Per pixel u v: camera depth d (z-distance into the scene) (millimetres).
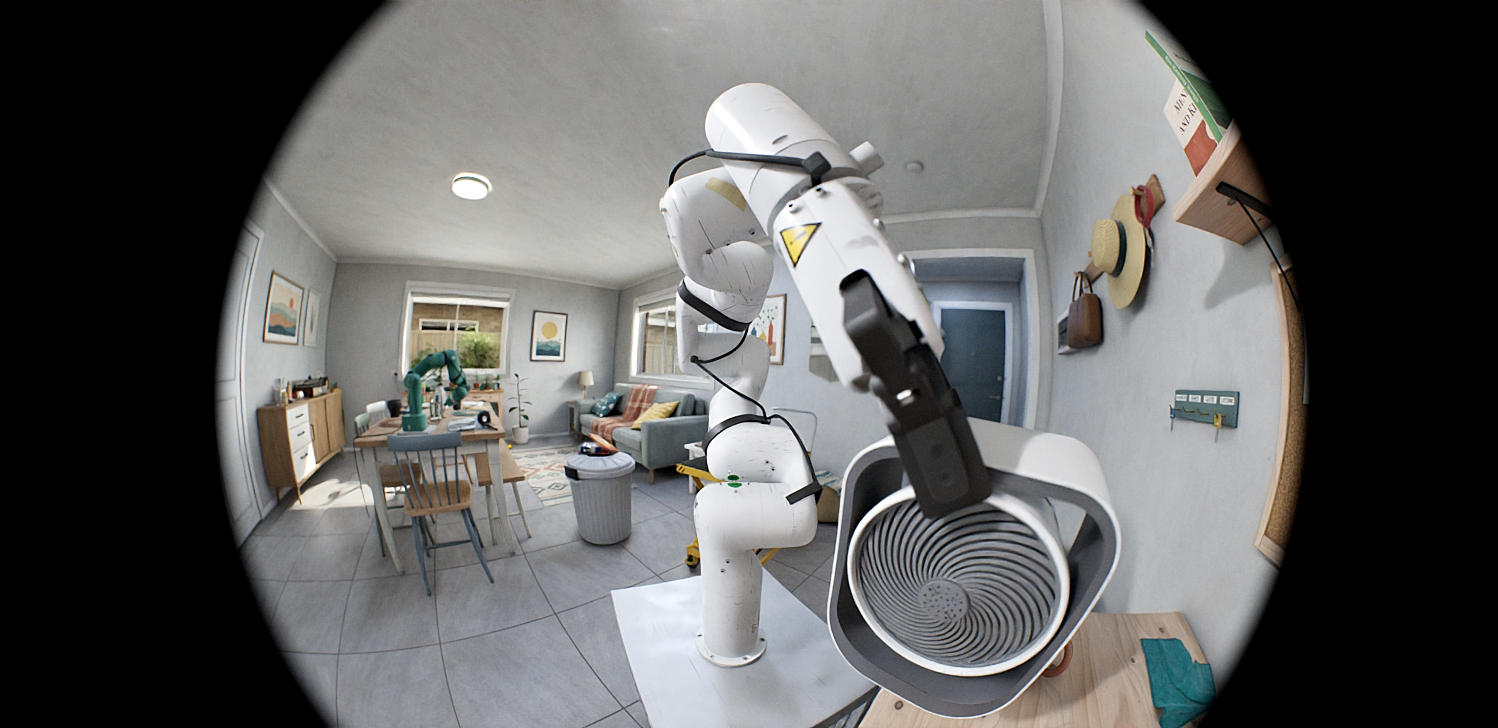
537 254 2933
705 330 3630
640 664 360
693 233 234
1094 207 602
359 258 1323
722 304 455
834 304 127
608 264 3594
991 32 368
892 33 561
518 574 1161
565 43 530
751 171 159
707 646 415
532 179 1495
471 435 1118
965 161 1244
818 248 128
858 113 1097
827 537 2023
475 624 719
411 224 1374
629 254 3290
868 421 2378
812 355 2648
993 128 898
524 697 511
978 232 1749
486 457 1616
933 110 939
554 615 978
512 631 787
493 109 732
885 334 87
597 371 4676
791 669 384
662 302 4096
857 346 92
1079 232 820
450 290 2631
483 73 474
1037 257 1495
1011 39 350
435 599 712
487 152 1040
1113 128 260
